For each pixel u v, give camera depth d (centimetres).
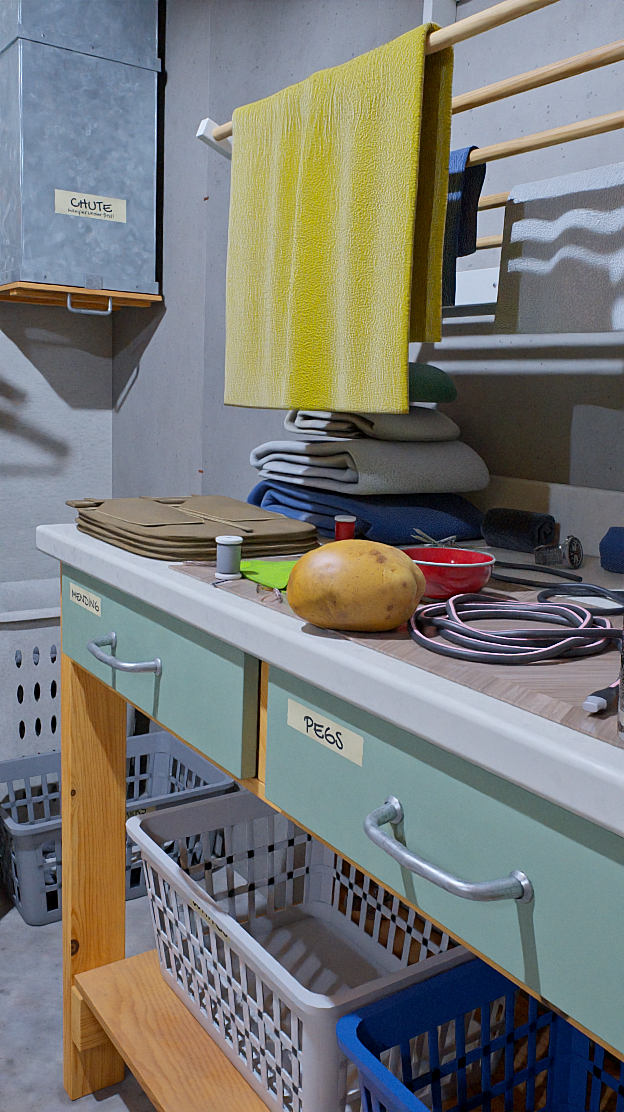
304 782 80.2
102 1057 146.9
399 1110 89.7
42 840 185.9
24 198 203.9
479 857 62.7
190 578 99.6
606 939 54.3
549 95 127.5
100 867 141.4
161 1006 135.4
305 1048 104.7
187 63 211.9
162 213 227.0
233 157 114.7
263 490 145.9
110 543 117.9
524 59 130.7
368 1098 98.4
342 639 77.2
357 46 161.1
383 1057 126.1
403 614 77.6
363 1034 97.8
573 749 54.8
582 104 123.1
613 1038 54.3
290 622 82.3
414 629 77.0
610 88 119.3
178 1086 120.0
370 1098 98.7
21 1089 147.2
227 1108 116.6
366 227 93.6
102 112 210.4
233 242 116.1
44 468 252.3
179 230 220.2
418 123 86.2
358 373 96.1
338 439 172.7
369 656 72.5
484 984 107.9
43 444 251.1
